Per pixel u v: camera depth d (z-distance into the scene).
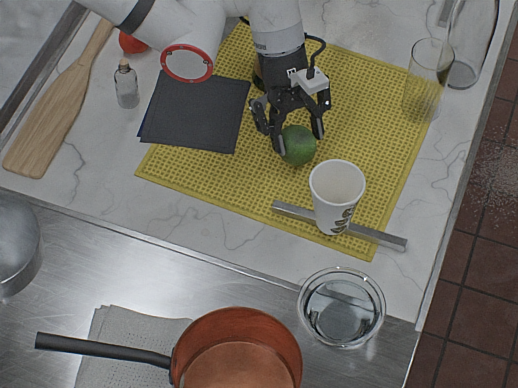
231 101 1.806
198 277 1.597
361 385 1.500
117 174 1.719
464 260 2.679
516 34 3.135
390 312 1.582
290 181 1.714
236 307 1.450
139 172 1.719
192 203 1.689
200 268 1.606
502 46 1.900
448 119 1.799
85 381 1.477
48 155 1.723
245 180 1.713
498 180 2.825
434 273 1.609
